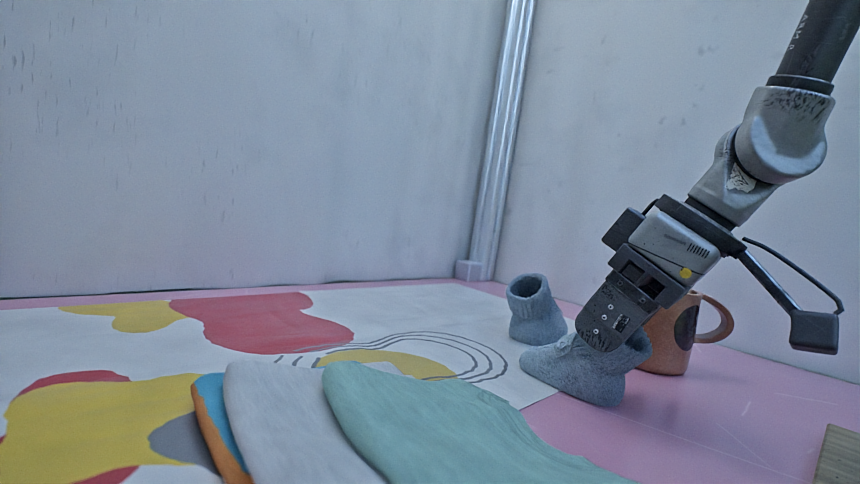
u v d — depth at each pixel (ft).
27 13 1.359
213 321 1.479
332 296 2.018
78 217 1.530
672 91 2.284
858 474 0.970
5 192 1.400
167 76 1.652
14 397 0.884
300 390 0.905
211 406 0.858
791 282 1.952
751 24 2.071
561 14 2.739
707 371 1.686
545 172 2.797
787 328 1.958
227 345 1.289
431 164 2.661
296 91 2.009
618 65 2.484
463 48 2.674
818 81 0.965
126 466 0.736
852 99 1.824
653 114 2.357
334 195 2.236
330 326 1.591
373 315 1.805
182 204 1.767
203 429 0.815
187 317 1.483
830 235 1.864
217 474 0.747
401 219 2.585
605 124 2.527
